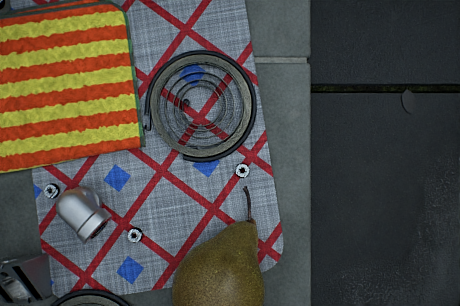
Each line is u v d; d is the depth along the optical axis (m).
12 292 0.429
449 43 1.254
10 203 0.452
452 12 1.259
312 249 1.230
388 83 1.251
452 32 1.255
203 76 0.452
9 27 0.452
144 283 0.442
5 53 0.451
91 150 0.442
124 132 0.442
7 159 0.445
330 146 1.245
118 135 0.442
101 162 0.450
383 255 1.225
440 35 1.256
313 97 1.254
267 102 0.451
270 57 0.456
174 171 0.448
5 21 0.453
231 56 0.453
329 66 1.258
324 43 1.262
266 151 0.446
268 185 0.445
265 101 0.451
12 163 0.445
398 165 1.238
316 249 1.230
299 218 0.444
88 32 0.450
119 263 0.444
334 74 1.256
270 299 0.440
